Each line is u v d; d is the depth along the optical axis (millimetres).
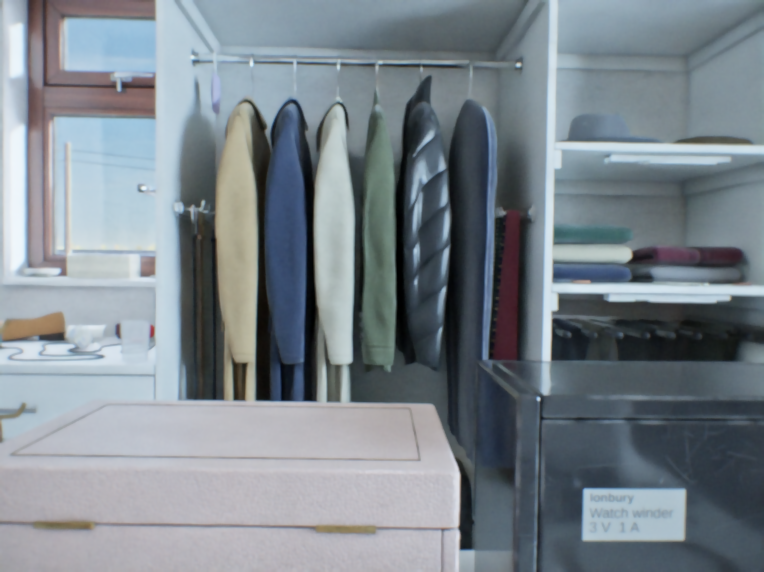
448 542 370
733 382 459
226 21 1961
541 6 1698
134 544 371
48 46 2340
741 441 409
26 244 2342
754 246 1870
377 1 1797
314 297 2144
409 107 1982
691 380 465
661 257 1857
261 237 1977
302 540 370
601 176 2139
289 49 2189
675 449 408
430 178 1691
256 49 2186
